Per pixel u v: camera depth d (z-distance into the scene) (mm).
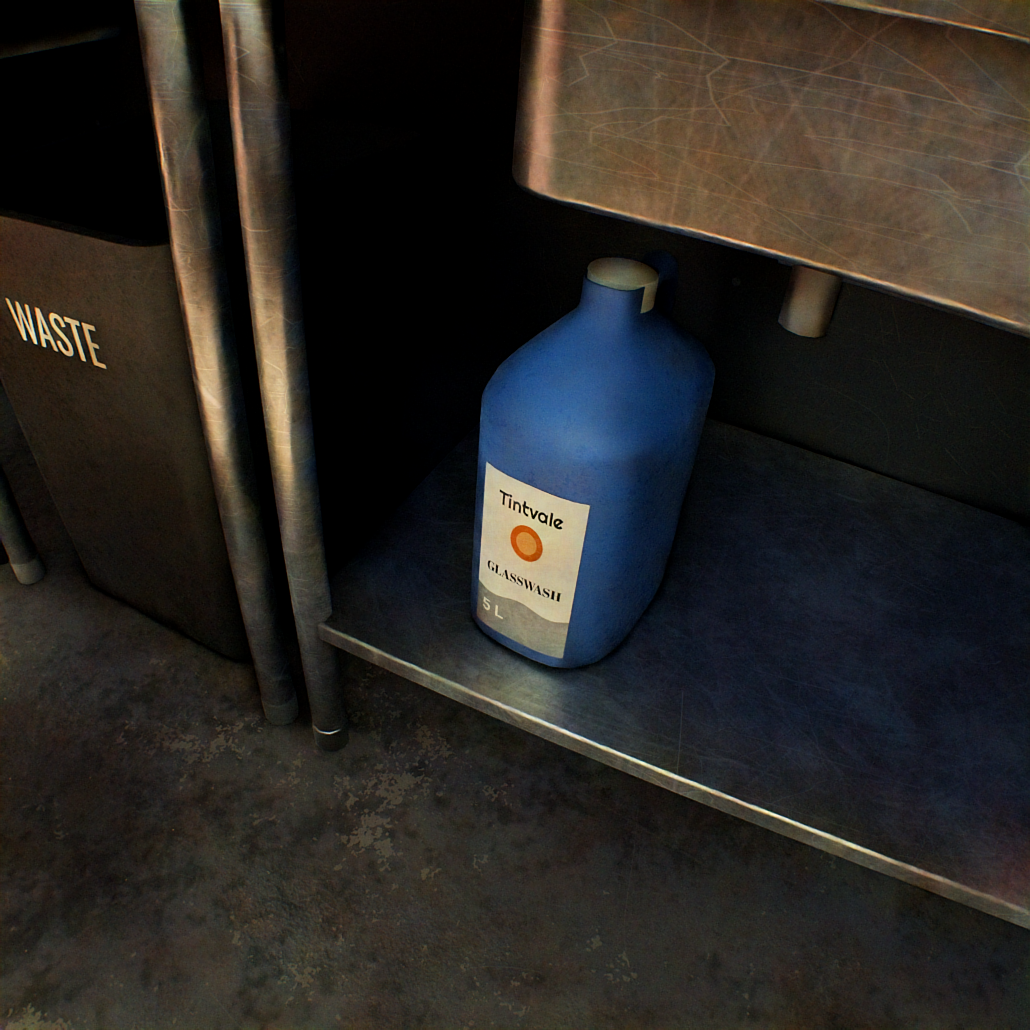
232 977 565
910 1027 562
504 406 492
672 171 304
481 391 1020
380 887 635
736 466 823
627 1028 559
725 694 593
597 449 471
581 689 589
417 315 994
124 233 777
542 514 511
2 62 997
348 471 843
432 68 793
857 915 635
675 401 500
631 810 708
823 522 762
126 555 771
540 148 324
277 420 494
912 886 657
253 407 643
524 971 589
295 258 435
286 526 552
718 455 835
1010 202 255
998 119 242
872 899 647
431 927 612
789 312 575
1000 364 714
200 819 666
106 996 542
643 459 481
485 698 578
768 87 270
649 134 299
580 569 530
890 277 290
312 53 838
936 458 799
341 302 704
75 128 1056
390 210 716
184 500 652
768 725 572
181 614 793
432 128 835
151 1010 539
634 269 493
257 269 428
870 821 512
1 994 532
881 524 767
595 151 313
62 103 1038
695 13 265
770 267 767
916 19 220
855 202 280
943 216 268
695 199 307
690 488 787
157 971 562
